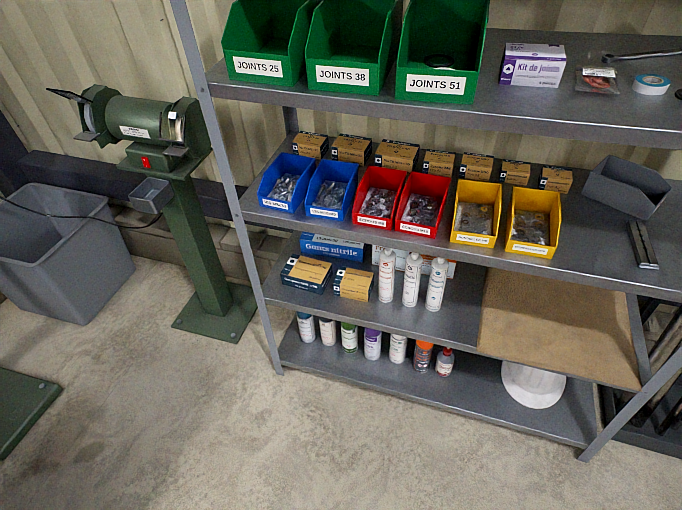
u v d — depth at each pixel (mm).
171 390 1841
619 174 1213
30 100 2027
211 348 1975
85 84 1830
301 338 1831
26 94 2007
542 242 1066
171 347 1987
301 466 1610
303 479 1579
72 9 1594
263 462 1625
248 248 1325
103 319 2114
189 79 1643
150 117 1344
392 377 1709
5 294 2076
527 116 809
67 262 1895
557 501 1506
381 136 1606
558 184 1205
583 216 1150
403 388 1675
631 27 1156
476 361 1744
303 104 927
